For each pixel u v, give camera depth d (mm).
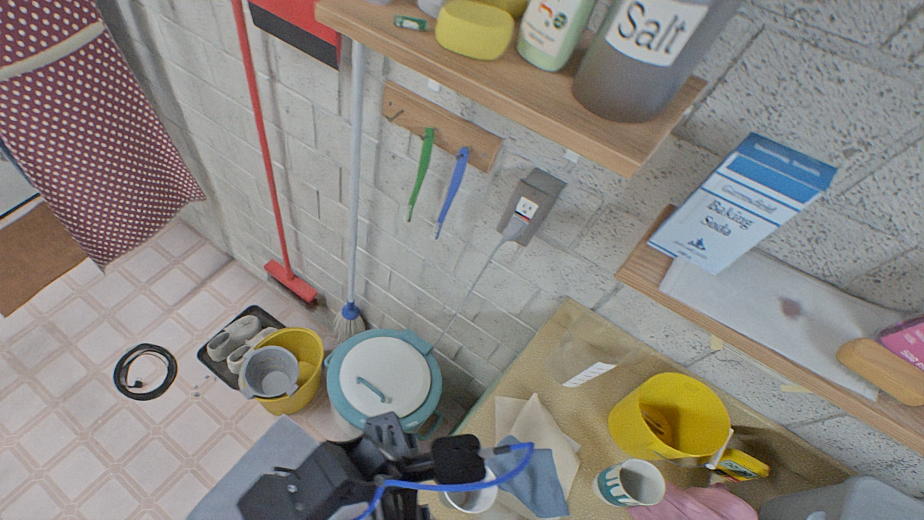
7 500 1549
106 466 1606
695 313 508
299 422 1691
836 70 402
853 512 644
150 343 1815
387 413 441
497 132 675
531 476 727
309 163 1068
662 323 726
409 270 1120
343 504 329
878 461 649
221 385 1752
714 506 649
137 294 1933
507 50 482
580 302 811
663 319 719
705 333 686
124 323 1868
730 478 725
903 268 471
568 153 618
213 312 1899
